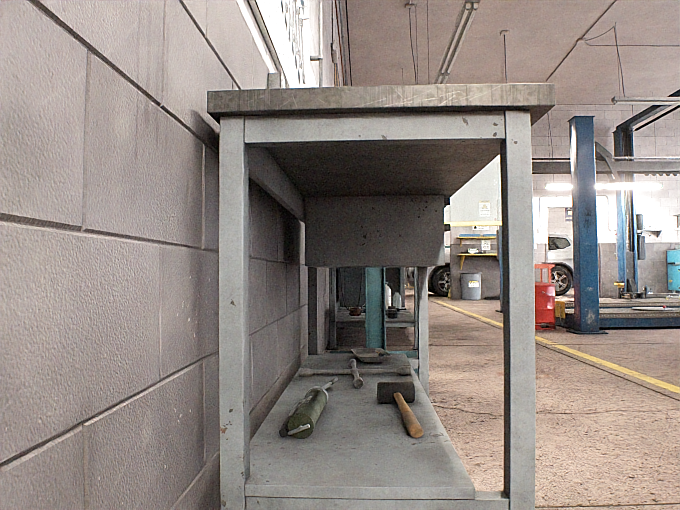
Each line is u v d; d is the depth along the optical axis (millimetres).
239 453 864
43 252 447
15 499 399
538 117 901
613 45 8076
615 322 4863
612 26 7431
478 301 10134
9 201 402
